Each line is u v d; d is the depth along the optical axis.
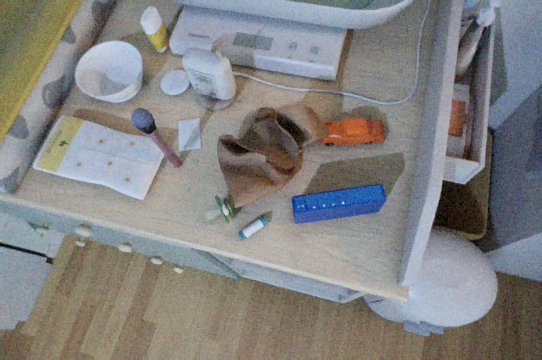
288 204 0.585
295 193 0.590
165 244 0.800
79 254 1.514
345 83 0.657
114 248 1.513
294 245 0.561
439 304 0.880
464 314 0.879
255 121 0.630
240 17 0.676
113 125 0.659
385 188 0.583
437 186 0.480
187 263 1.212
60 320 1.425
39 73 0.623
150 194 0.607
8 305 1.326
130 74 0.690
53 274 1.492
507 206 1.046
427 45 0.674
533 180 0.940
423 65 0.660
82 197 0.614
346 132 0.582
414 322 1.015
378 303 1.145
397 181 0.586
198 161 0.622
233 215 0.584
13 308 1.352
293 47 0.639
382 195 0.509
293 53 0.639
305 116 0.531
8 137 0.597
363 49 0.681
